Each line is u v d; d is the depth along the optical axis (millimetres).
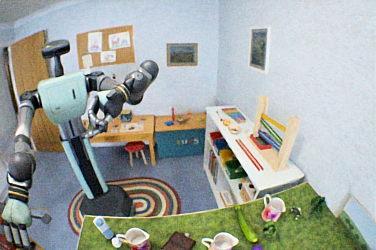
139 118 2289
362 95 422
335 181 570
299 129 875
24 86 1699
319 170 696
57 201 1414
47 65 1807
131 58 2044
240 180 1278
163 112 2465
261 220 595
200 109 2540
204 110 2558
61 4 1451
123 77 2144
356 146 463
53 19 1539
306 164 806
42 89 656
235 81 1767
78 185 1715
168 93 2353
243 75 1567
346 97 516
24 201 210
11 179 208
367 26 304
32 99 630
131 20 1830
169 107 2447
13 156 229
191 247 491
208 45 2141
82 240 468
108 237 488
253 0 1126
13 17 1066
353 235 341
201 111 2558
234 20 1559
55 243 934
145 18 1853
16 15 1071
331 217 504
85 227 530
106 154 2345
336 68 550
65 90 763
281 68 992
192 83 2346
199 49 2149
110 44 1906
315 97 725
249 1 1190
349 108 504
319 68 664
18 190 205
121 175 1971
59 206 1360
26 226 179
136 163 2203
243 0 1282
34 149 2247
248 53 1408
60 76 751
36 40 1473
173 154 2280
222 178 1597
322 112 682
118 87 473
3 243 528
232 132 1235
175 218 634
